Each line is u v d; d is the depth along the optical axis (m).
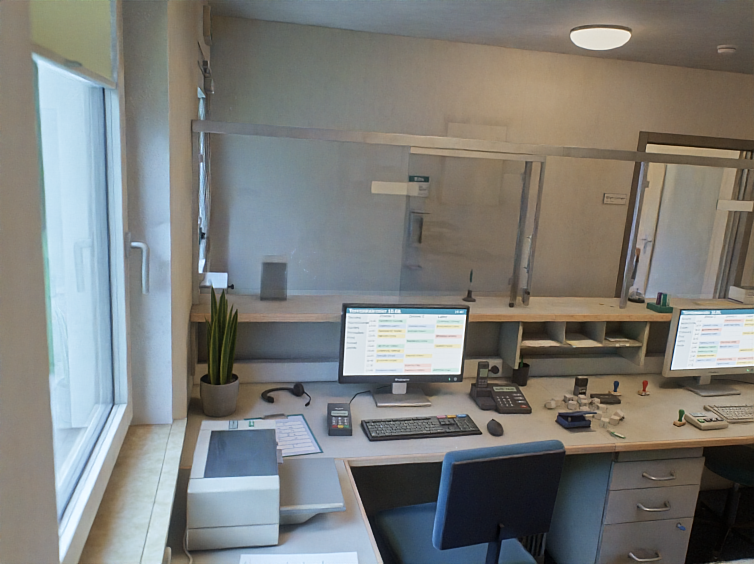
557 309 2.840
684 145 4.934
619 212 4.875
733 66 4.546
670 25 3.387
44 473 0.560
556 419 2.493
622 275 5.000
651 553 2.491
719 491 3.457
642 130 4.757
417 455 2.122
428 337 2.544
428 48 4.249
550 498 1.860
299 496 1.702
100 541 1.217
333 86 4.165
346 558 1.559
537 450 1.795
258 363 2.650
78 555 1.093
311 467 1.860
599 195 4.801
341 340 2.478
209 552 1.552
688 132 4.851
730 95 4.859
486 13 3.387
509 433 2.338
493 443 2.247
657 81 4.691
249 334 2.666
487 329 2.921
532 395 2.732
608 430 2.412
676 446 2.367
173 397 1.780
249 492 1.536
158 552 1.196
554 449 1.814
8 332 0.466
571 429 2.399
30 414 0.519
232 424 1.873
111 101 1.419
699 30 3.462
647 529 2.457
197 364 2.591
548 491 1.848
